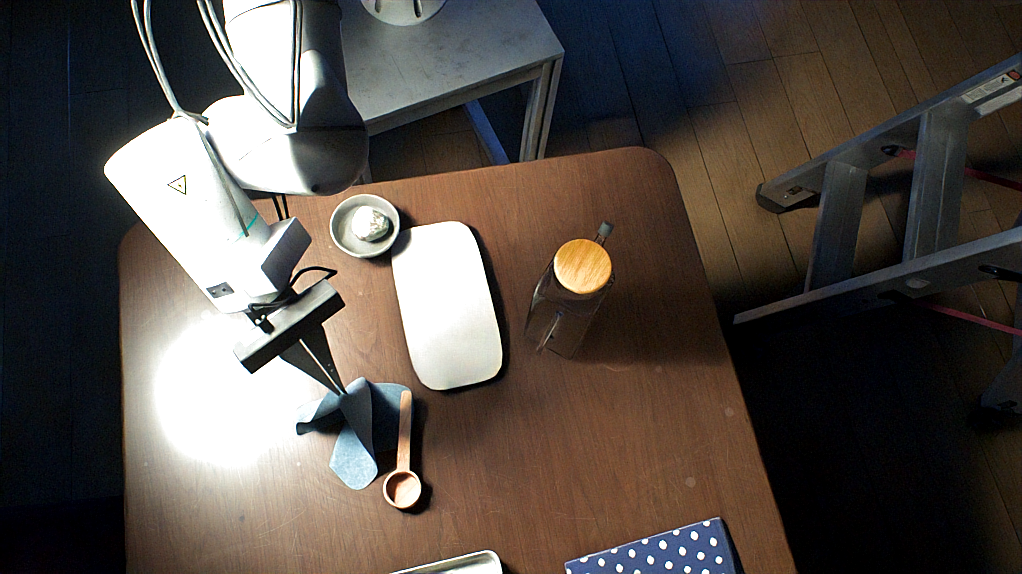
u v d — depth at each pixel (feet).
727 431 3.585
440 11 4.439
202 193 2.445
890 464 6.093
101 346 6.045
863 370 6.357
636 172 4.045
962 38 7.655
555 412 3.568
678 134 7.058
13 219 6.374
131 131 6.728
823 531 5.878
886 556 5.841
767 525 3.445
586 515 3.413
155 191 2.384
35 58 6.930
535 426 3.539
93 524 4.128
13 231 6.337
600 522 3.406
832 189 5.839
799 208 6.861
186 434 3.432
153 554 3.250
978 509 6.009
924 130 5.130
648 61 7.326
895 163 7.089
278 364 3.569
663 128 7.071
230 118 2.467
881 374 6.355
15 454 5.721
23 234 6.333
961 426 6.239
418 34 4.373
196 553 3.261
